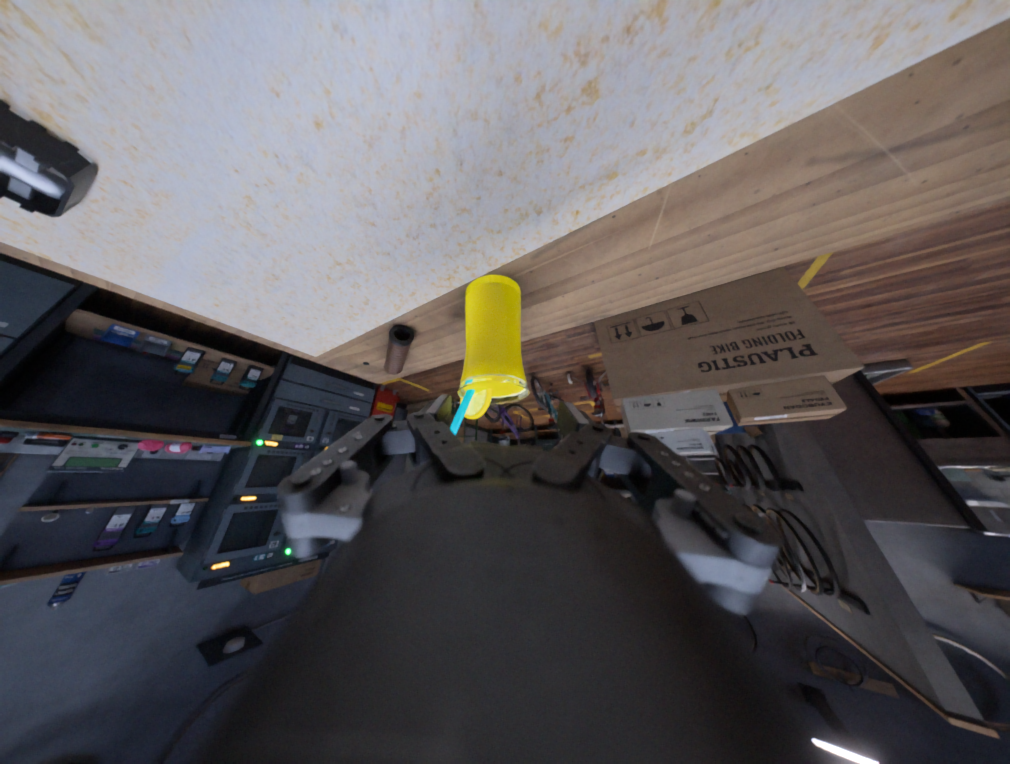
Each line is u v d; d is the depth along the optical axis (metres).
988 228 0.993
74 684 1.317
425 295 0.276
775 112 0.133
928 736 2.300
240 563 1.630
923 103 0.130
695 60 0.117
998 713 2.186
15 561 1.265
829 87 0.125
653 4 0.104
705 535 0.065
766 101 0.130
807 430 2.009
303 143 0.150
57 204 0.178
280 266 0.241
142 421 1.692
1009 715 2.132
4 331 1.116
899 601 1.534
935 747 2.267
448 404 0.157
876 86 0.125
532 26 0.109
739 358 1.144
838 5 0.103
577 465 0.072
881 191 0.170
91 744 1.318
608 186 0.169
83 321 1.390
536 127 0.141
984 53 0.114
